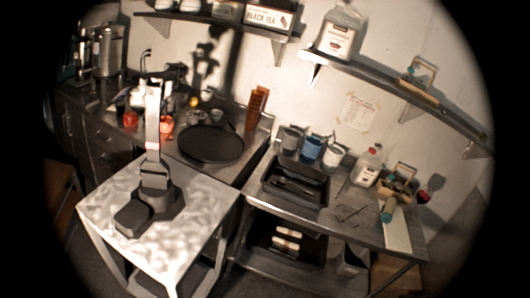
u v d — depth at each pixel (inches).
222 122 53.77
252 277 57.64
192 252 24.43
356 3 37.29
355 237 35.32
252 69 51.34
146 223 25.15
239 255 52.30
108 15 47.75
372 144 50.55
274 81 51.16
